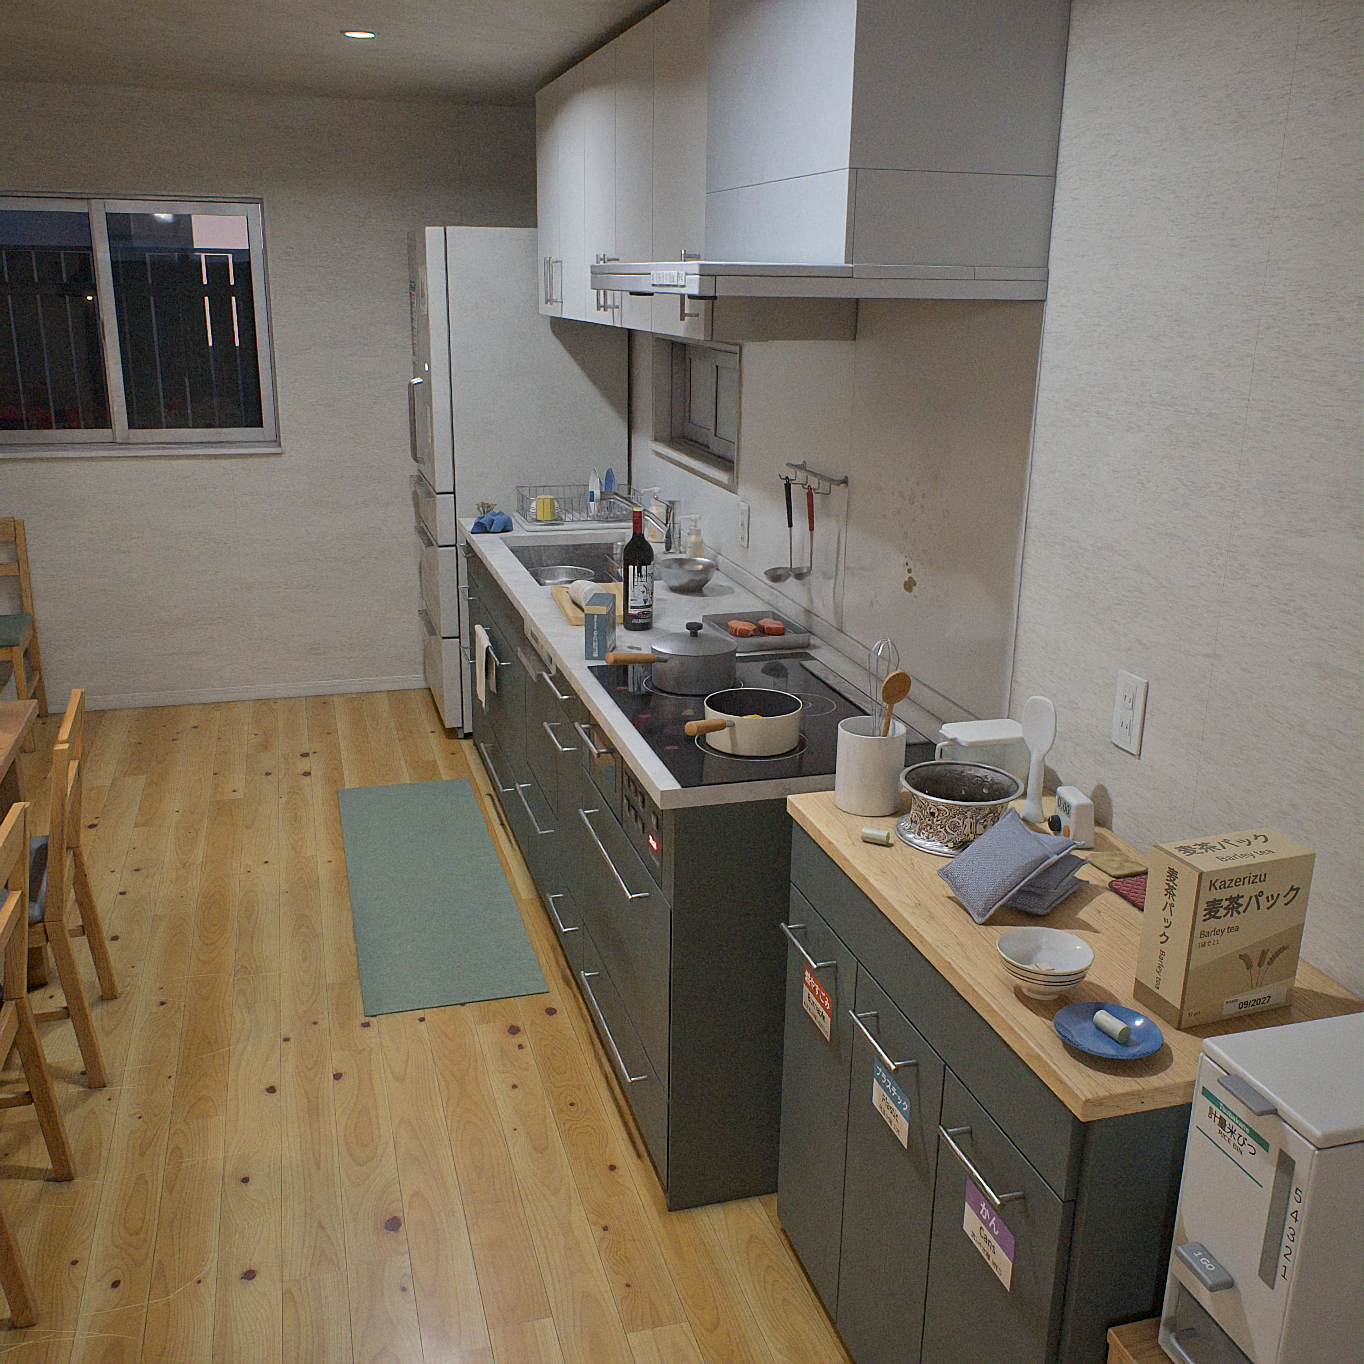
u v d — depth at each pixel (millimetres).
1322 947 1689
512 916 3640
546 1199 2533
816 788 2333
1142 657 2009
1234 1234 1325
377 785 4566
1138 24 1915
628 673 2890
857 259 2087
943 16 2017
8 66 4276
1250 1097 1268
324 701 5450
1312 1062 1312
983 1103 1644
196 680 5379
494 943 3491
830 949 2104
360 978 3308
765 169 2382
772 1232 2455
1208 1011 1558
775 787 2309
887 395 2787
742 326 2846
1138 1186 1479
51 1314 2236
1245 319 1745
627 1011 2729
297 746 4928
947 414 2540
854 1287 2105
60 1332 2198
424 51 3859
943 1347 1804
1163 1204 1499
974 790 2136
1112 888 1900
